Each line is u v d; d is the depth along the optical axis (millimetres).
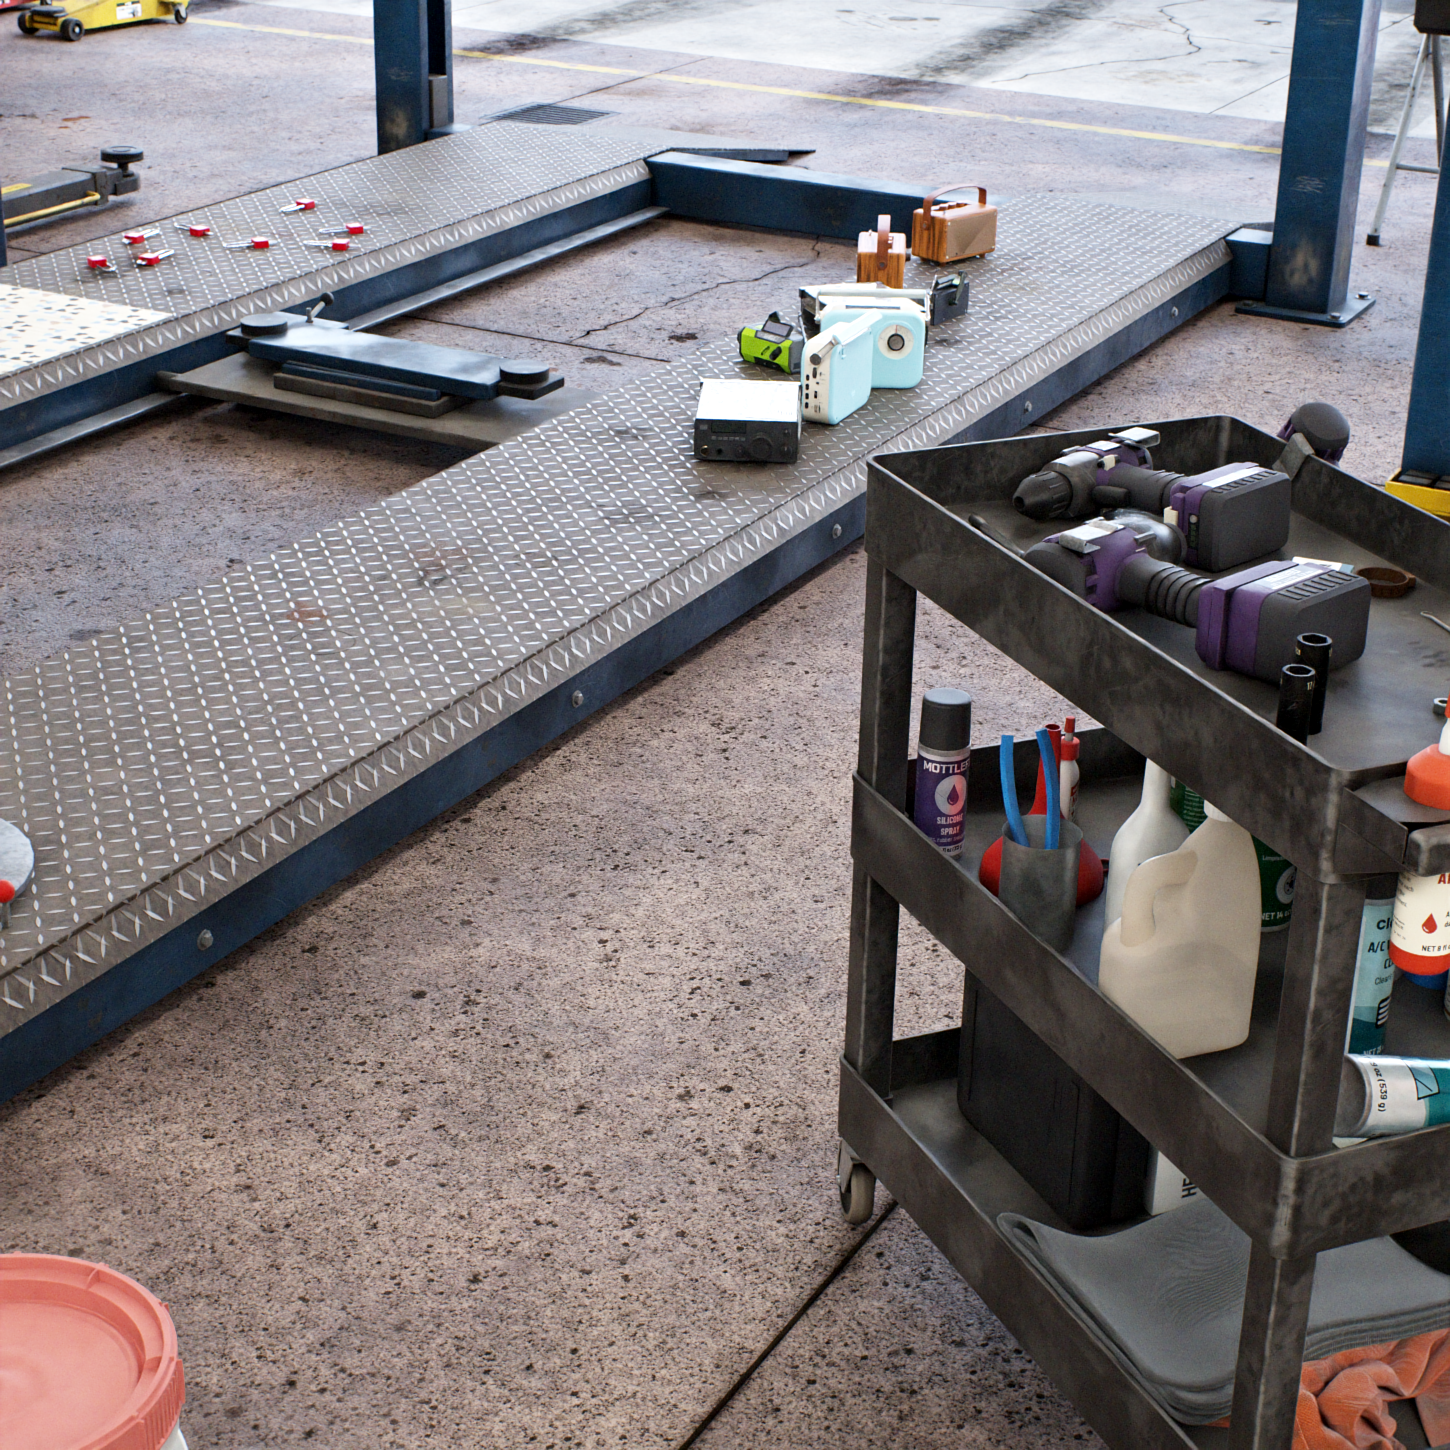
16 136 8177
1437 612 2389
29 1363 2300
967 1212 2596
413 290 6388
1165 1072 2207
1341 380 6026
